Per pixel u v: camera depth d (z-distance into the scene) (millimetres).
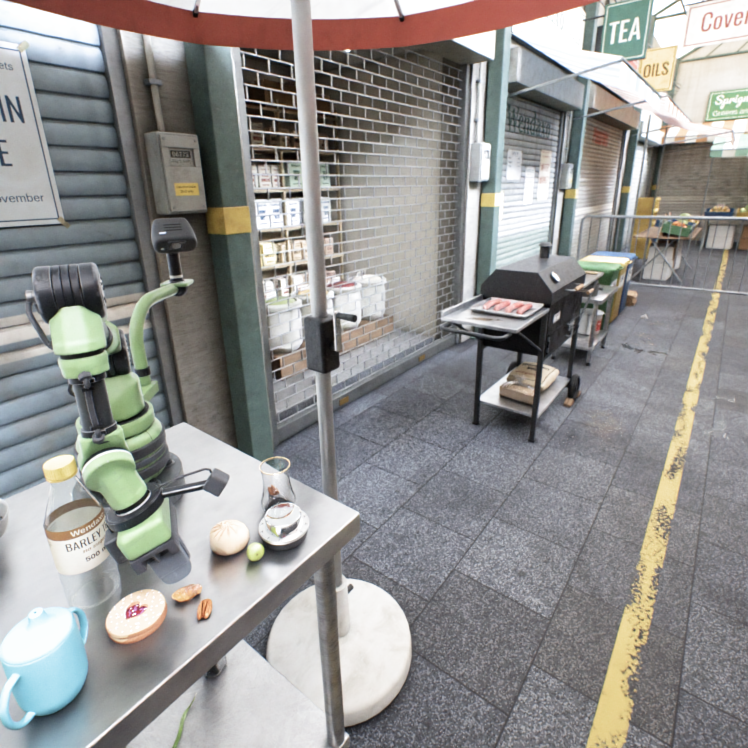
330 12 1796
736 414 3114
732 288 6759
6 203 1605
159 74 1882
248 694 1043
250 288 2247
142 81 1836
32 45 1586
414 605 1743
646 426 2986
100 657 549
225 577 659
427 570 1901
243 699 1033
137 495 552
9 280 1659
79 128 1742
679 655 1537
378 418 3167
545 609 1715
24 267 1681
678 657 1531
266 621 1691
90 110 1758
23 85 1584
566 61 4749
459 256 4344
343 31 1853
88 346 498
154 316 2075
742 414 3112
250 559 678
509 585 1821
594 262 4928
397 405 3350
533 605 1732
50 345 500
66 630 482
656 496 2315
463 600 1759
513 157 4989
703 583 1811
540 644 1584
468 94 3932
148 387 948
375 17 1852
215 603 618
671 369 3886
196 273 2175
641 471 2522
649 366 3959
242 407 2395
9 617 604
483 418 3135
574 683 1458
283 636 1545
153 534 541
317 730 971
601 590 1789
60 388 1854
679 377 3723
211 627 584
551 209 6310
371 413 3240
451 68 3978
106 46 1736
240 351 2271
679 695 1418
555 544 2023
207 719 996
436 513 2232
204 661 562
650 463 2592
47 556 705
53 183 1704
